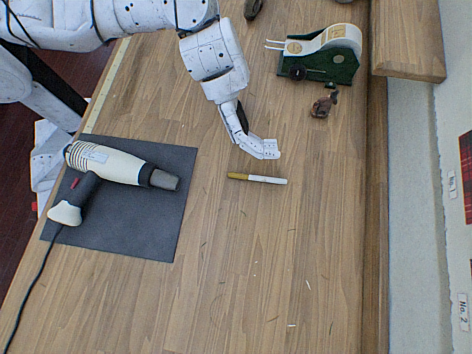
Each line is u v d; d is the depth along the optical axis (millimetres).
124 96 713
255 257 564
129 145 657
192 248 573
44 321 529
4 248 1457
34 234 590
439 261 368
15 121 1742
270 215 594
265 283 546
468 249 299
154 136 669
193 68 460
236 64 455
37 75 750
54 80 829
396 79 591
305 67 669
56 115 883
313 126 669
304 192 611
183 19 429
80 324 526
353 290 538
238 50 443
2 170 1622
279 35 776
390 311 464
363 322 510
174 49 766
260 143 585
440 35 411
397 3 437
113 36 488
